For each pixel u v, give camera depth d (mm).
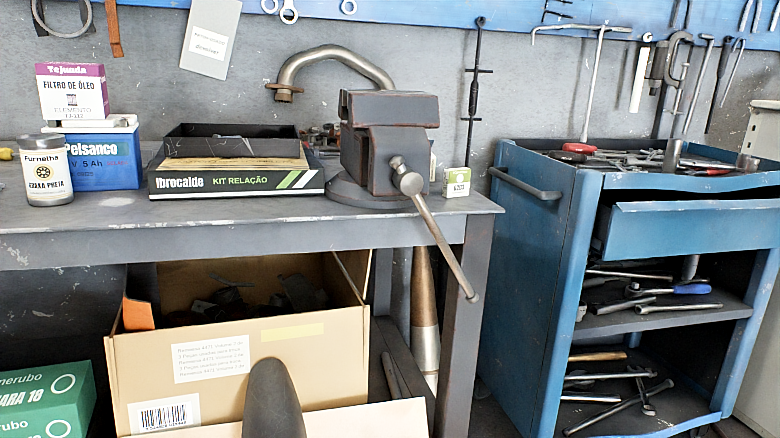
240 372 817
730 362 1349
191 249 655
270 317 809
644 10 1331
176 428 807
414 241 743
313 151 1019
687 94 1491
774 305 1397
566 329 1117
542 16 1257
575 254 1057
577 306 1106
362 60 1181
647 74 1463
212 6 1019
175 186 708
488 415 1507
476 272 793
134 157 739
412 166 661
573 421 1349
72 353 1133
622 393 1475
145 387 772
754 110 1429
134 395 770
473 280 797
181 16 1088
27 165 641
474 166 1403
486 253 787
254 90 1178
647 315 1216
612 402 1414
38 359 1106
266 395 767
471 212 744
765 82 1594
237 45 1137
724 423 1526
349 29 1193
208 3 1016
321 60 1173
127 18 1062
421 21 1179
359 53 1217
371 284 1364
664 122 1501
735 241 1121
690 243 1085
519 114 1390
